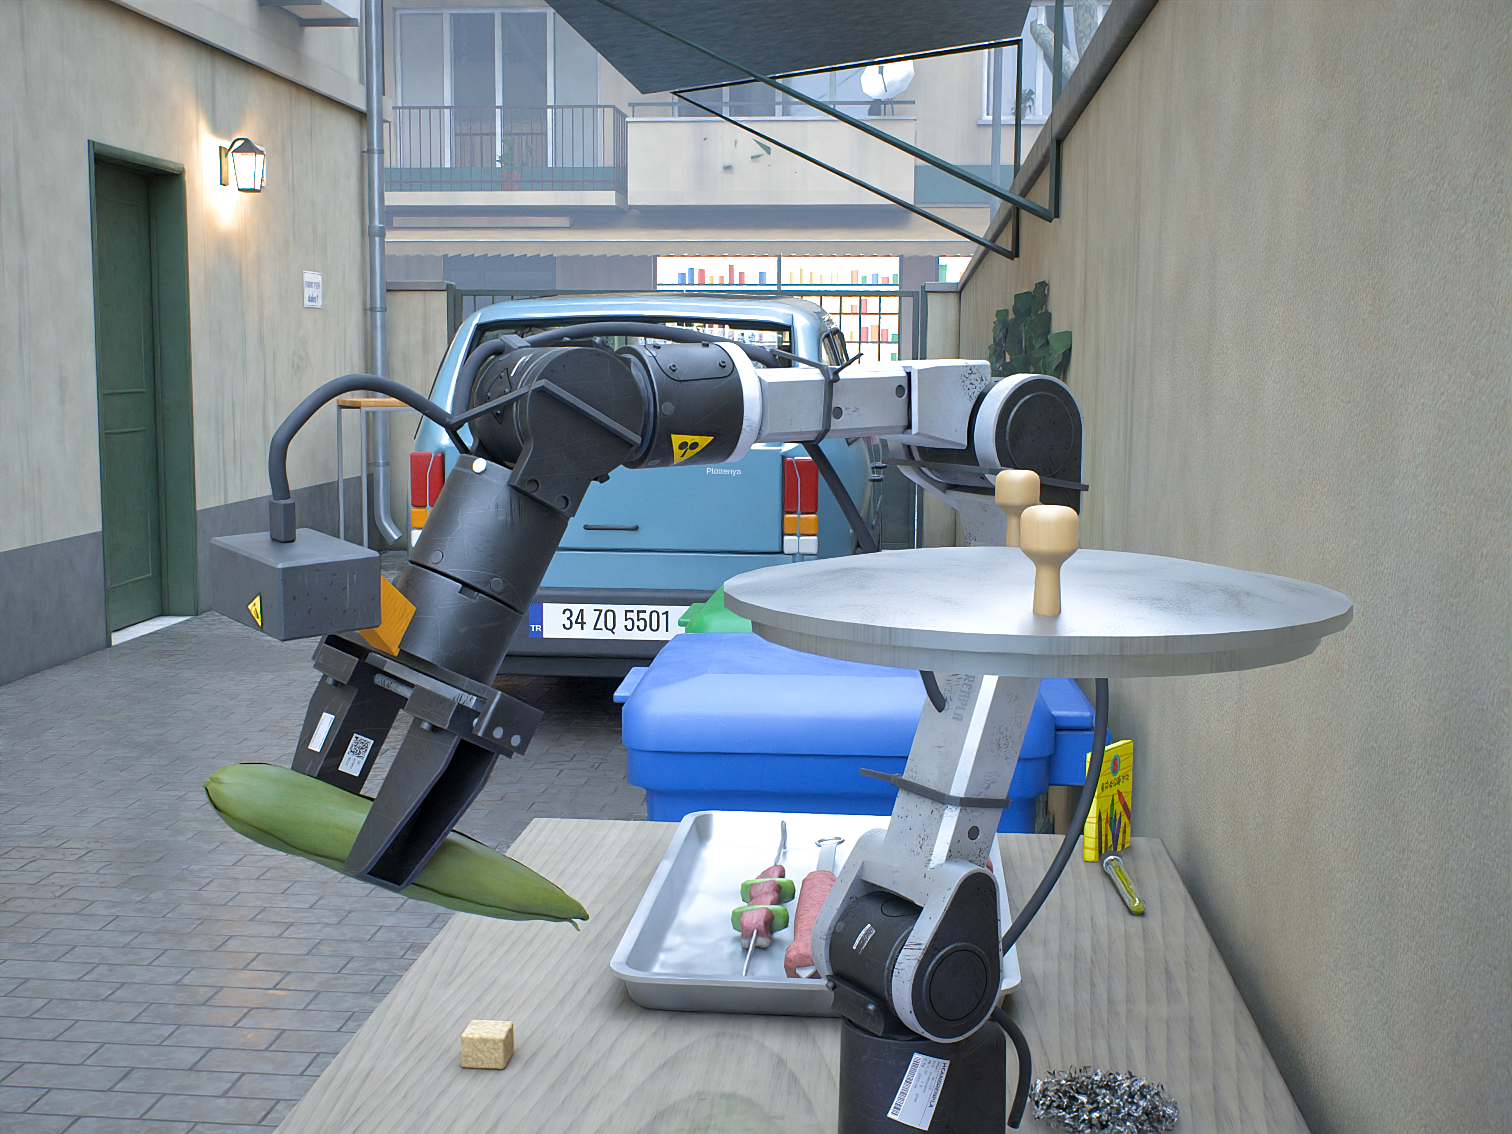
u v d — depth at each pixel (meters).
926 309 10.767
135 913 3.933
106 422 7.753
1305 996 1.138
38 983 3.494
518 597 0.777
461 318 11.069
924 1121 0.922
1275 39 1.291
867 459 6.210
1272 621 0.494
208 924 3.861
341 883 4.165
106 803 4.889
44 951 3.680
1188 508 1.661
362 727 0.799
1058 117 3.065
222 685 6.633
